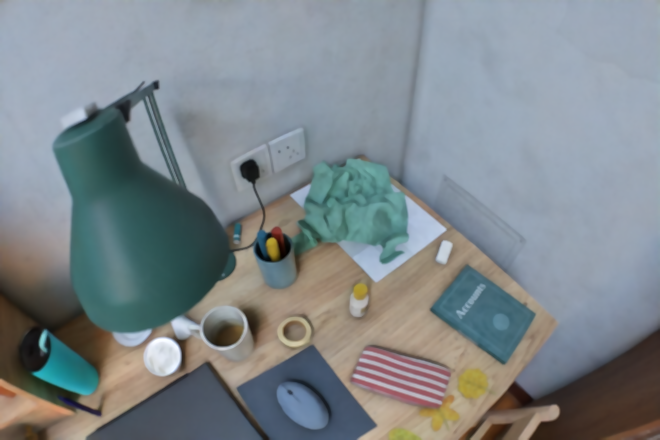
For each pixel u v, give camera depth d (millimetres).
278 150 737
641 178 480
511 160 757
